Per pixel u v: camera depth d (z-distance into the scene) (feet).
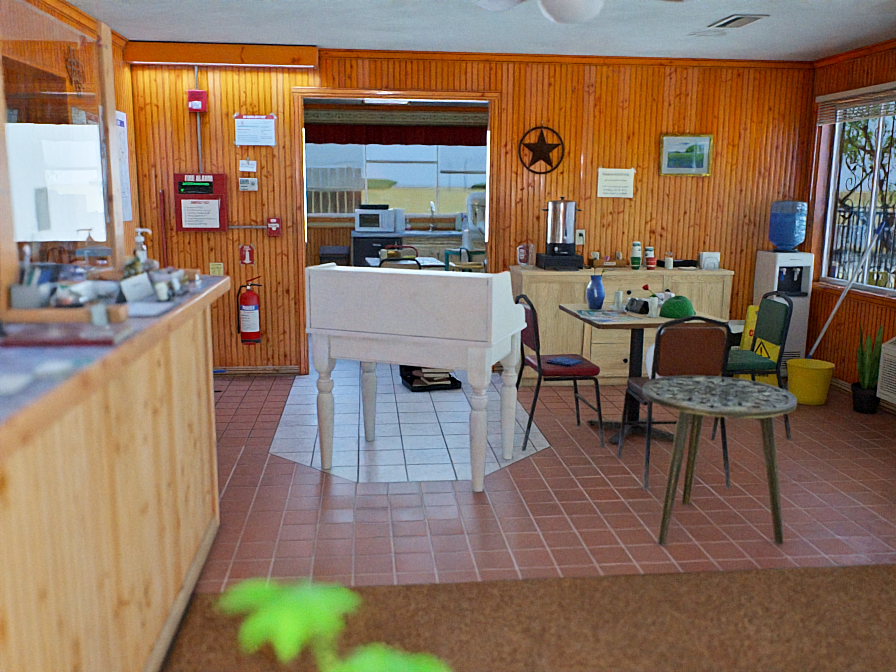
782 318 15.315
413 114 32.308
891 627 8.831
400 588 9.591
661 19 15.386
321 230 32.781
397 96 19.443
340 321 13.006
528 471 13.663
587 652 8.309
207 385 10.762
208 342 10.735
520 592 9.521
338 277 12.884
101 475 6.472
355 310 12.873
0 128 7.120
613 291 19.199
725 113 20.376
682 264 20.239
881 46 17.631
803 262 20.068
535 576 9.974
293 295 20.095
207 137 19.204
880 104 18.306
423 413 17.104
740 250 21.080
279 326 20.200
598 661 8.152
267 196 19.603
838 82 19.376
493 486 12.964
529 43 18.082
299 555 10.485
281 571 10.046
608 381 19.710
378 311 12.728
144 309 8.069
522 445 15.038
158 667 7.945
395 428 16.026
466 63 19.506
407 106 32.116
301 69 19.142
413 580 9.846
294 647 8.348
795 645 8.469
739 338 20.418
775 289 20.136
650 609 9.165
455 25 16.140
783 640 8.560
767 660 8.195
